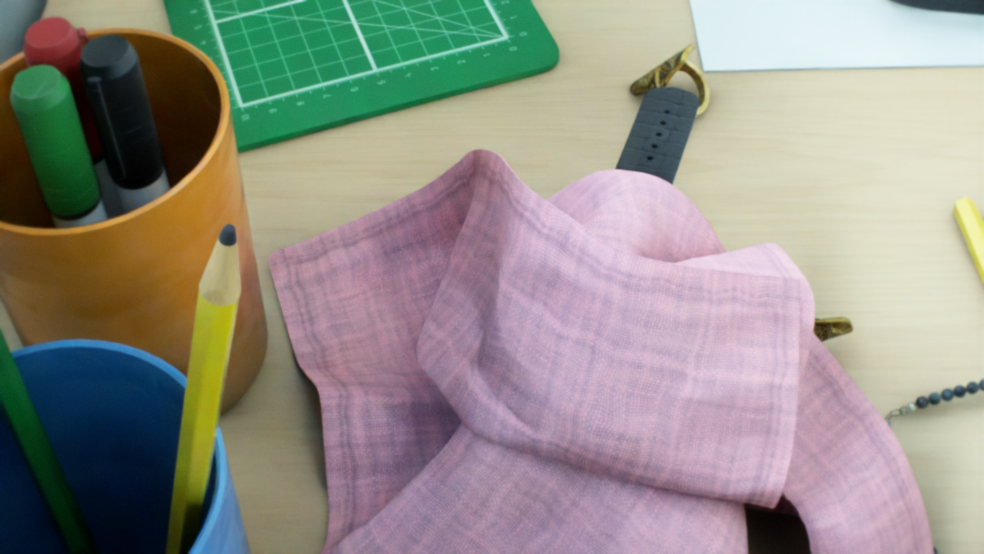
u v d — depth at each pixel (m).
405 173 0.491
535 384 0.353
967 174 0.485
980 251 0.454
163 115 0.417
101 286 0.363
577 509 0.364
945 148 0.494
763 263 0.361
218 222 0.377
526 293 0.355
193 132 0.416
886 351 0.437
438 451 0.413
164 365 0.319
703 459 0.350
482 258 0.397
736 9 0.543
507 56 0.525
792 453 0.371
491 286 0.386
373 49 0.529
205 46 0.533
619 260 0.335
